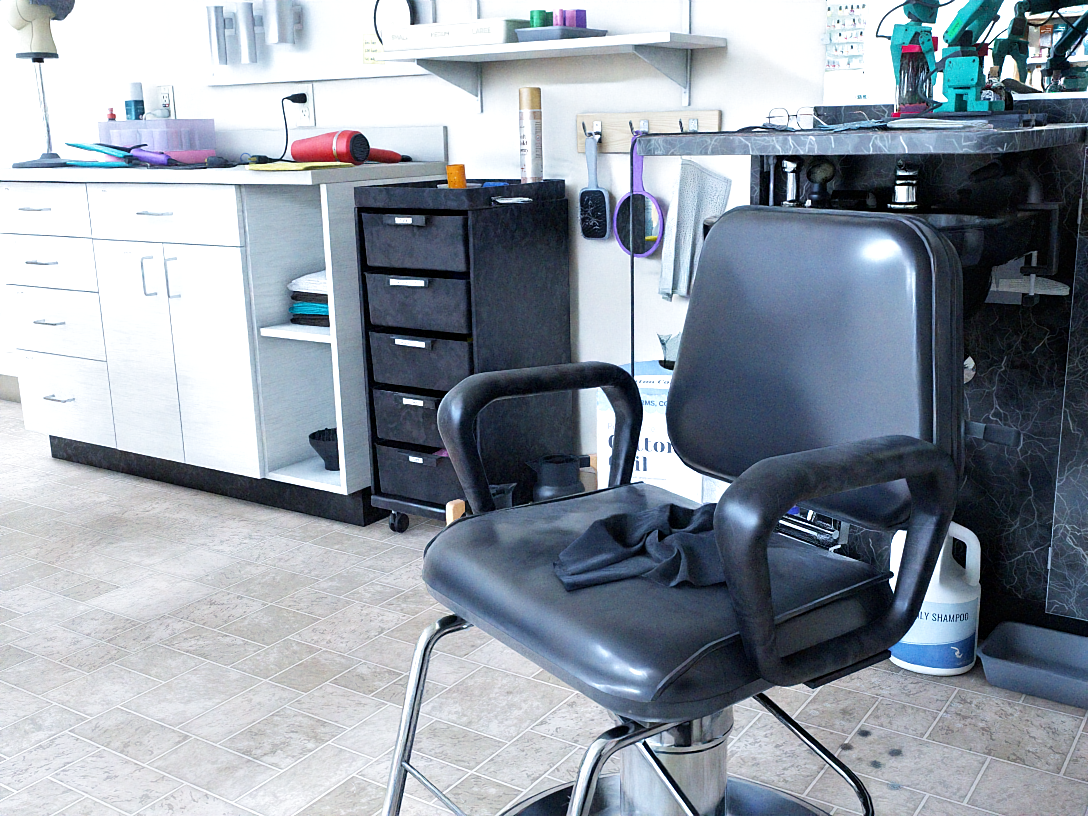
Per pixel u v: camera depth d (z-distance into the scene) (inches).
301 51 126.37
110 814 67.56
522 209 103.98
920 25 77.90
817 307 53.95
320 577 102.39
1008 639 84.39
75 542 112.73
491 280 101.34
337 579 101.84
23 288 133.39
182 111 139.69
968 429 52.50
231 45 131.99
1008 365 81.47
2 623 94.41
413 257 102.50
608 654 44.23
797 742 73.48
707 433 60.57
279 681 83.27
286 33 122.96
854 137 61.58
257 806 67.96
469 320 100.96
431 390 115.86
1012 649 84.40
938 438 50.18
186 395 121.32
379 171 110.93
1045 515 82.26
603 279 112.06
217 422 119.49
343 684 82.58
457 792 68.87
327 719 77.75
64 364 132.14
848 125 64.46
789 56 97.39
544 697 80.00
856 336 52.30
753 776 69.80
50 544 112.35
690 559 48.56
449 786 69.51
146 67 141.55
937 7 76.35
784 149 63.84
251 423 116.61
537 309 107.80
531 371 59.72
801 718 76.40
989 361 82.13
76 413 132.89
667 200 106.48
